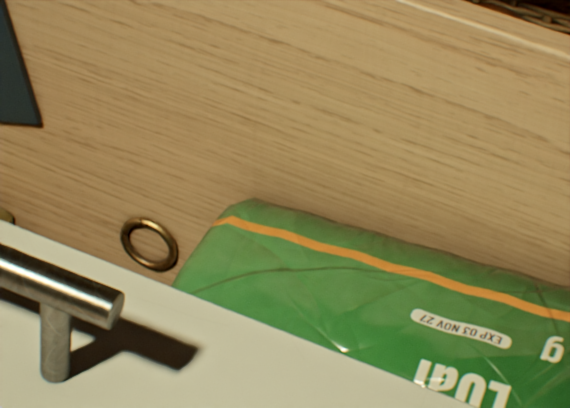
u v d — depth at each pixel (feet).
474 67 2.107
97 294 1.382
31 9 2.380
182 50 2.305
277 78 2.263
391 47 2.144
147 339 1.539
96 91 2.432
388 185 2.303
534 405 2.038
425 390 1.532
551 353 2.097
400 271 2.235
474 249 2.312
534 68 2.069
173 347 1.535
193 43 2.288
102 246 2.657
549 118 2.109
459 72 2.123
